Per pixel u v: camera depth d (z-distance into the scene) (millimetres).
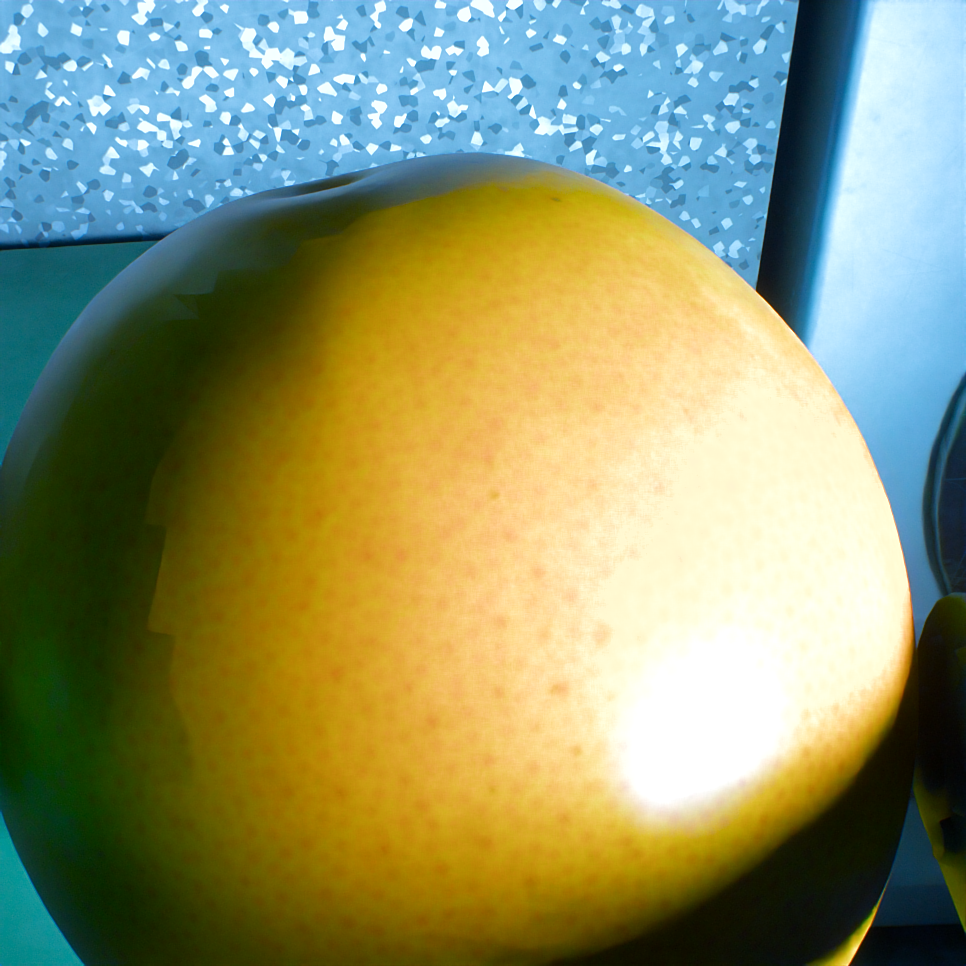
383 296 86
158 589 85
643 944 84
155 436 87
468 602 80
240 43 313
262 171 331
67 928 95
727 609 84
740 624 84
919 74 321
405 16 311
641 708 82
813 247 349
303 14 309
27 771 92
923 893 454
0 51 312
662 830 83
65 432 92
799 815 87
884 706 93
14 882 216
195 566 84
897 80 322
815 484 90
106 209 335
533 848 81
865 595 92
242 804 82
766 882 87
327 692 81
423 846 81
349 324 85
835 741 89
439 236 90
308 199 95
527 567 81
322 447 83
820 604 88
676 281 93
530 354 85
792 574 87
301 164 330
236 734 82
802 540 88
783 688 86
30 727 91
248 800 82
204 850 83
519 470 82
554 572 81
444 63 317
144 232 339
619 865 82
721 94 324
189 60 315
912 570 412
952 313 360
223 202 335
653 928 84
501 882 81
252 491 83
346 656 81
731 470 87
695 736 83
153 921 87
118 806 86
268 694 81
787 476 89
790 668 86
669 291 92
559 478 83
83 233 339
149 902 86
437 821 80
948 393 375
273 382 85
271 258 90
